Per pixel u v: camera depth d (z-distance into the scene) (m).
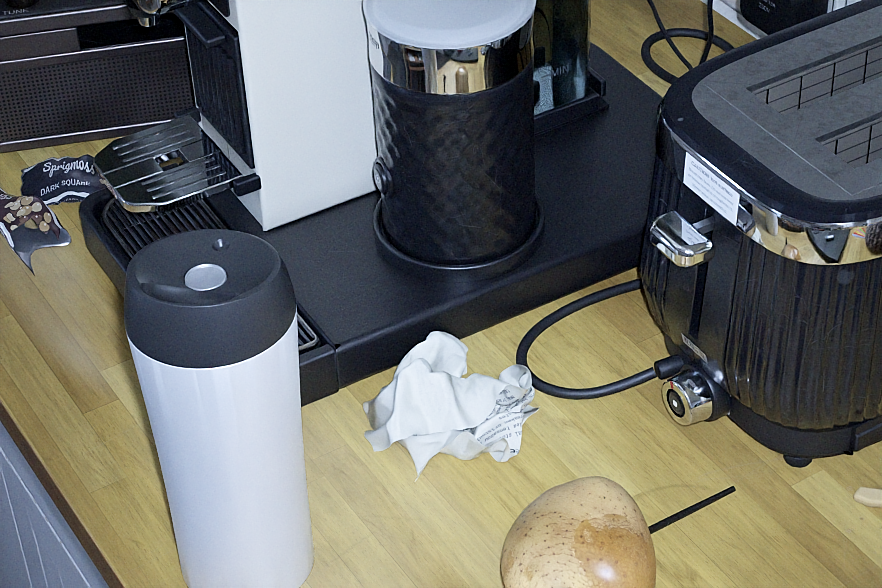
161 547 1.015
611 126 1.237
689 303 1.022
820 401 0.990
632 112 1.248
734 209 0.958
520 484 1.041
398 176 1.097
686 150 0.980
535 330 1.130
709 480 1.037
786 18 1.167
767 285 0.962
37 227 1.238
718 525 1.011
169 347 0.864
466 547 1.007
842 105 0.994
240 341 0.865
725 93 1.007
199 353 0.863
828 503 1.021
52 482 1.061
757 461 1.047
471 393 1.061
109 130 1.302
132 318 0.874
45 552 1.292
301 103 1.123
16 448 1.239
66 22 1.246
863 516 1.012
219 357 0.865
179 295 0.877
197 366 0.867
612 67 1.290
